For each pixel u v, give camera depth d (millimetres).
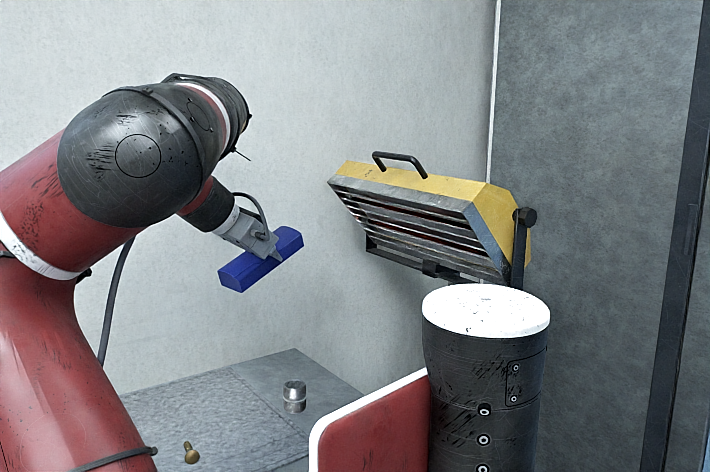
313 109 1324
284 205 1328
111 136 439
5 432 410
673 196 1211
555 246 1457
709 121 1127
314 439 335
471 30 1554
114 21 1053
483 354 358
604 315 1372
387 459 370
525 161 1497
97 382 458
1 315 445
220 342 1300
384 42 1401
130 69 1084
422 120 1516
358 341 1534
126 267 1149
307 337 1436
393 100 1449
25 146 1010
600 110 1316
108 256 1126
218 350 1301
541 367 378
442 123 1558
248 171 1261
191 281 1233
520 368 363
